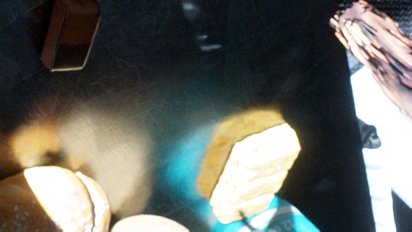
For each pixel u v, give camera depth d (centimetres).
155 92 28.8
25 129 26.7
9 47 23.3
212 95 30.9
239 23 28.1
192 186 36.0
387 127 208.5
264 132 35.3
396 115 208.8
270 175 35.9
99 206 29.8
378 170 54.7
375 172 55.1
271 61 31.2
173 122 31.0
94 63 25.8
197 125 32.1
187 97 30.1
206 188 36.9
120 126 29.4
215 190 37.1
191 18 26.5
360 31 5.8
